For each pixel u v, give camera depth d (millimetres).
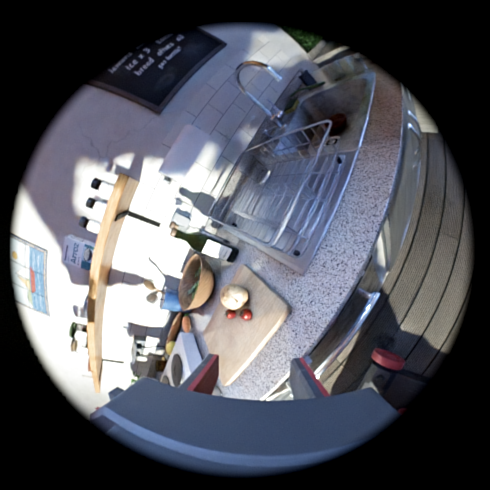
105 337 658
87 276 542
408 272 638
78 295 533
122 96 349
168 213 651
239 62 477
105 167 451
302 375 66
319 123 249
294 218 398
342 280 252
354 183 281
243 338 367
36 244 355
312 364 458
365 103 273
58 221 403
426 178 608
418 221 651
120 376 784
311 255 318
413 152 346
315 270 305
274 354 303
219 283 596
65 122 267
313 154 406
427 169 596
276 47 482
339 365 780
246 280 440
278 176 515
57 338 484
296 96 624
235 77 402
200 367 74
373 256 361
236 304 373
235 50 434
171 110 484
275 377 275
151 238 649
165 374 579
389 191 214
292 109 586
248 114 634
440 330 373
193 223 726
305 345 260
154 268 702
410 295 591
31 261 345
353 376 661
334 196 315
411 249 653
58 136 275
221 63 455
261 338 324
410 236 671
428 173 580
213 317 511
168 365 585
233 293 372
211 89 504
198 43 339
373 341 671
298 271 332
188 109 508
